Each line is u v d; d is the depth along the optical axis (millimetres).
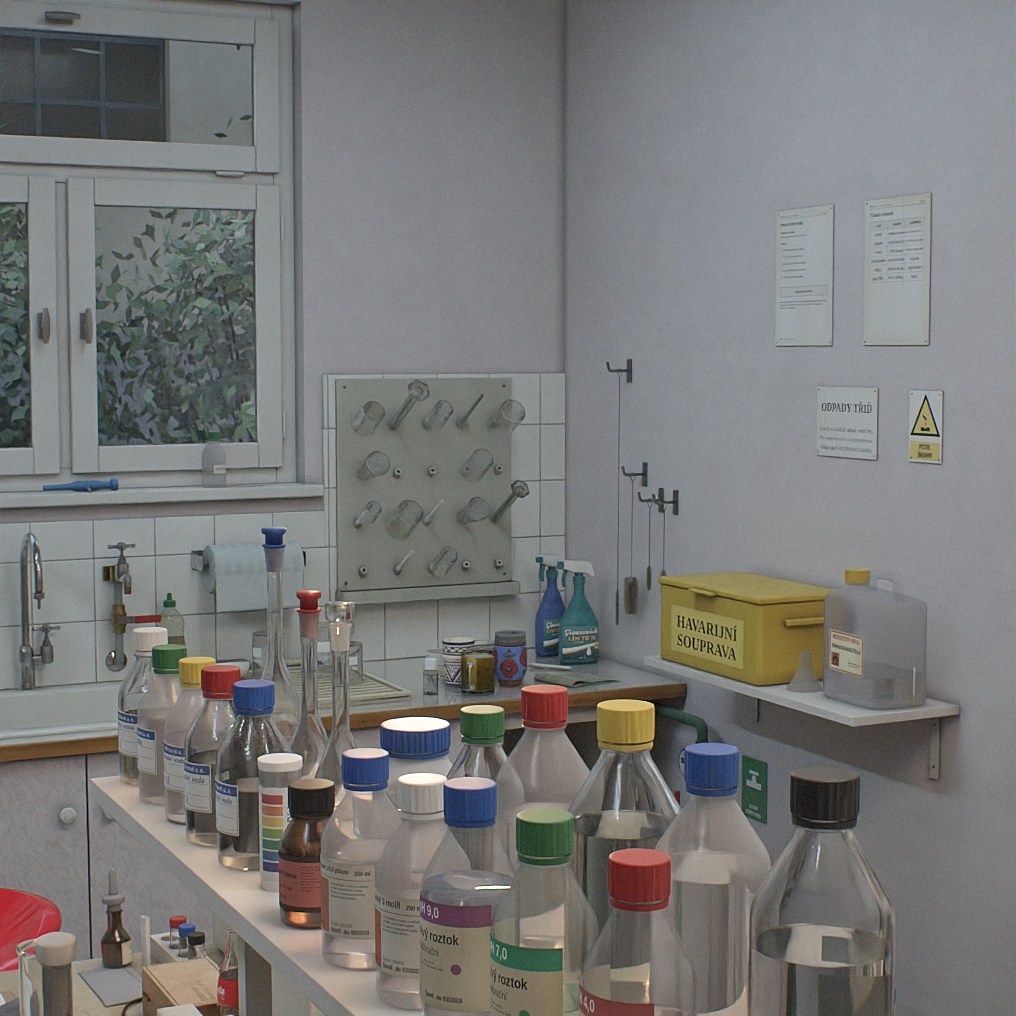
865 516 3789
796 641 3769
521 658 4392
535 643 4855
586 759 4683
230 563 4445
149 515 4491
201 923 3971
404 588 4794
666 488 4507
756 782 4188
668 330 4469
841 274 3831
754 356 4136
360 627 4754
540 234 4907
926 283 3578
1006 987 3446
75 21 4363
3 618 4344
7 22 4293
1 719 4229
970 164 3452
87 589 4429
